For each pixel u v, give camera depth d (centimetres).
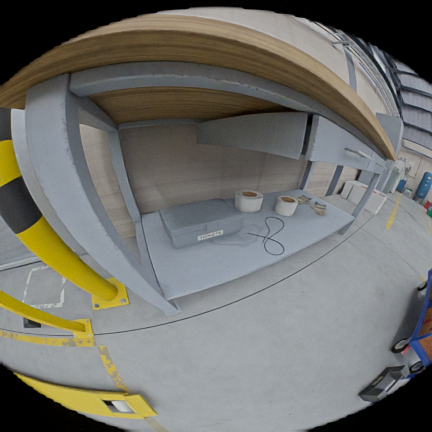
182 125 58.3
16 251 46.9
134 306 52.6
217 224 58.9
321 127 18.1
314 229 72.0
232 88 11.5
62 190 10.7
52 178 9.3
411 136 185.4
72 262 34.1
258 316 51.5
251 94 13.3
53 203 10.9
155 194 80.6
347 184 161.9
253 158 89.6
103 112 19.3
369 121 13.5
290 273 71.7
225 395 16.8
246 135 34.2
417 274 50.0
